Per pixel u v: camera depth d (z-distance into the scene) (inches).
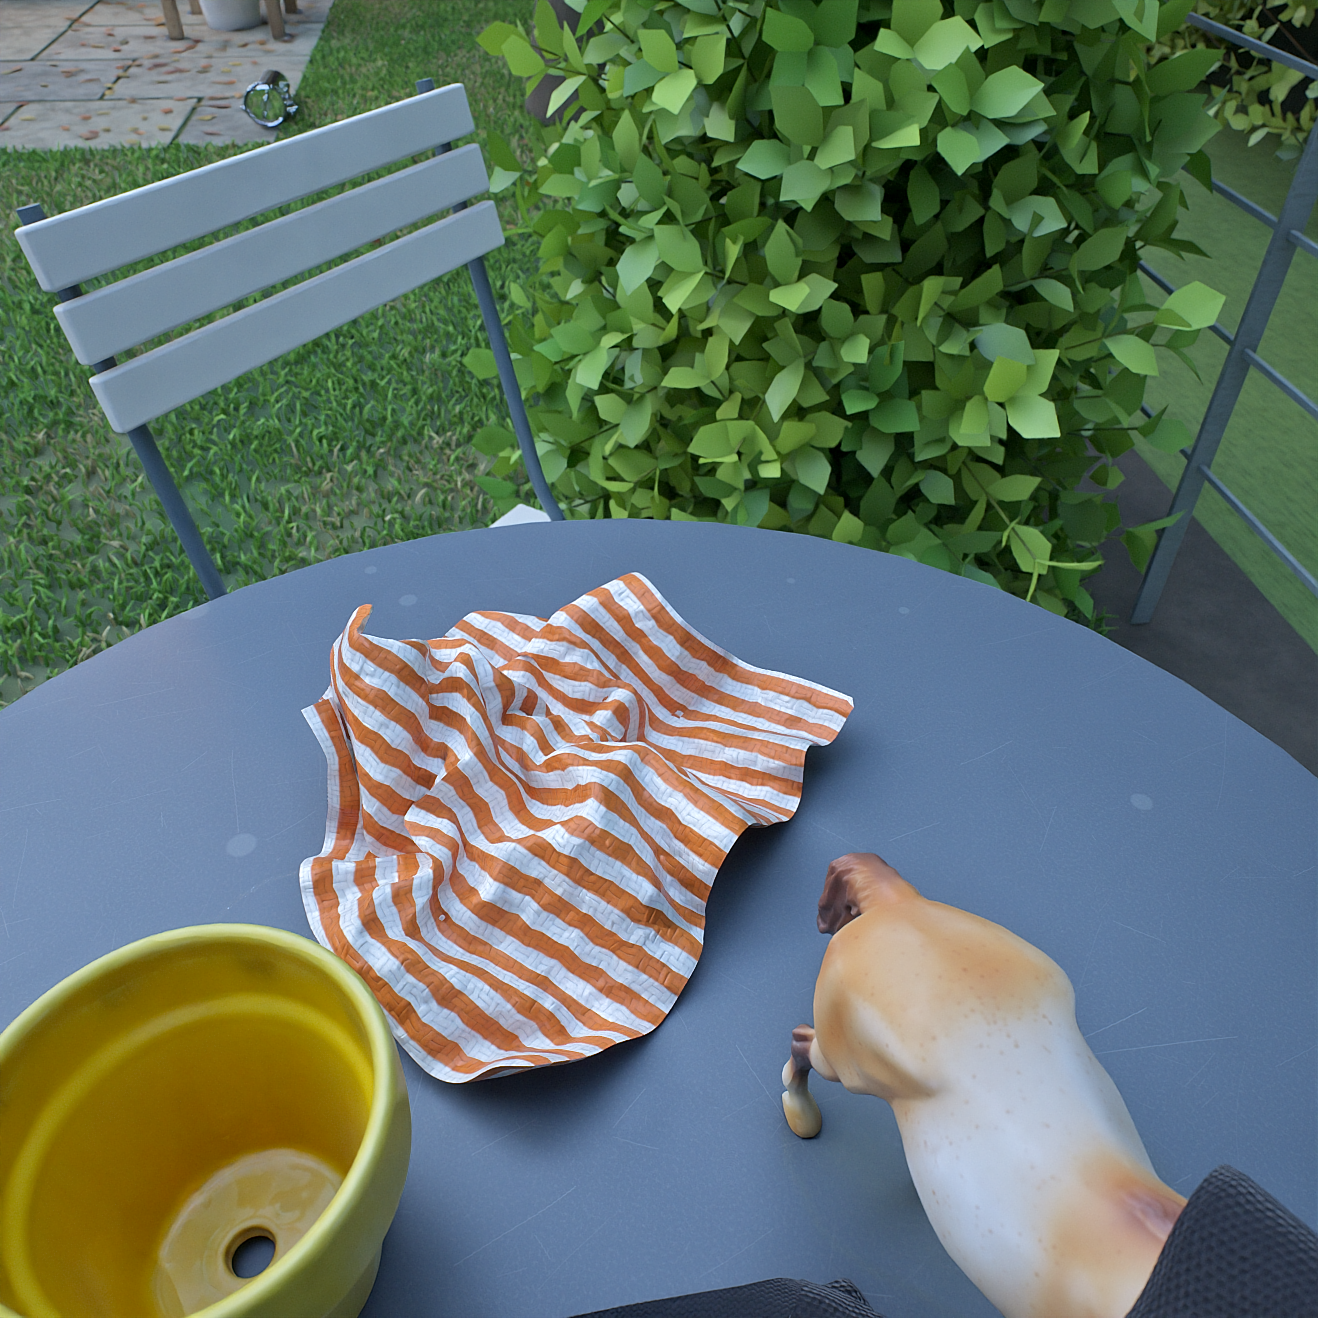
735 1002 15.08
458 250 34.55
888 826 17.48
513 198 119.16
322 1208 12.59
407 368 90.27
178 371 27.50
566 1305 12.21
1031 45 41.14
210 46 171.16
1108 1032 14.81
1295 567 52.25
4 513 73.65
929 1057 9.35
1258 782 18.30
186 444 80.04
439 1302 12.22
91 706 19.30
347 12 188.25
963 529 49.09
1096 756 18.70
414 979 13.95
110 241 25.59
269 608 21.43
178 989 11.71
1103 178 43.83
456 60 163.41
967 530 49.38
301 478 77.41
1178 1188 13.26
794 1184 13.24
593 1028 14.59
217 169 27.48
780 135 43.71
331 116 142.30
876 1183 13.26
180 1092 12.21
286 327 29.86
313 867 15.22
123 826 17.27
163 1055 11.87
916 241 46.22
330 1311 9.80
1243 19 152.94
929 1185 9.38
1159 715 19.48
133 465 78.42
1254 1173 13.41
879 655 20.61
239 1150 12.97
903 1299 12.30
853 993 10.18
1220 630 66.47
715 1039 14.66
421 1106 13.91
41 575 67.30
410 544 23.11
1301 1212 13.07
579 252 55.05
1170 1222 8.09
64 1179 11.03
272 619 21.18
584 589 22.02
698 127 45.16
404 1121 10.48
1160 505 76.80
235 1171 12.89
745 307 45.48
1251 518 55.21
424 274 33.57
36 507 74.24
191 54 167.23
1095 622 66.32
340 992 11.10
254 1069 12.42
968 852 17.10
